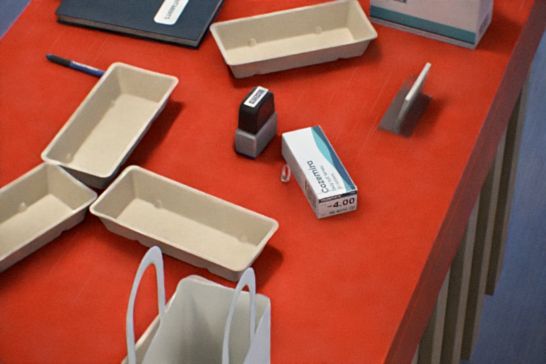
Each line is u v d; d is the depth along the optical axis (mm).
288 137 2090
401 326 1913
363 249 1987
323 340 1876
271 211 2037
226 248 1985
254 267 1963
